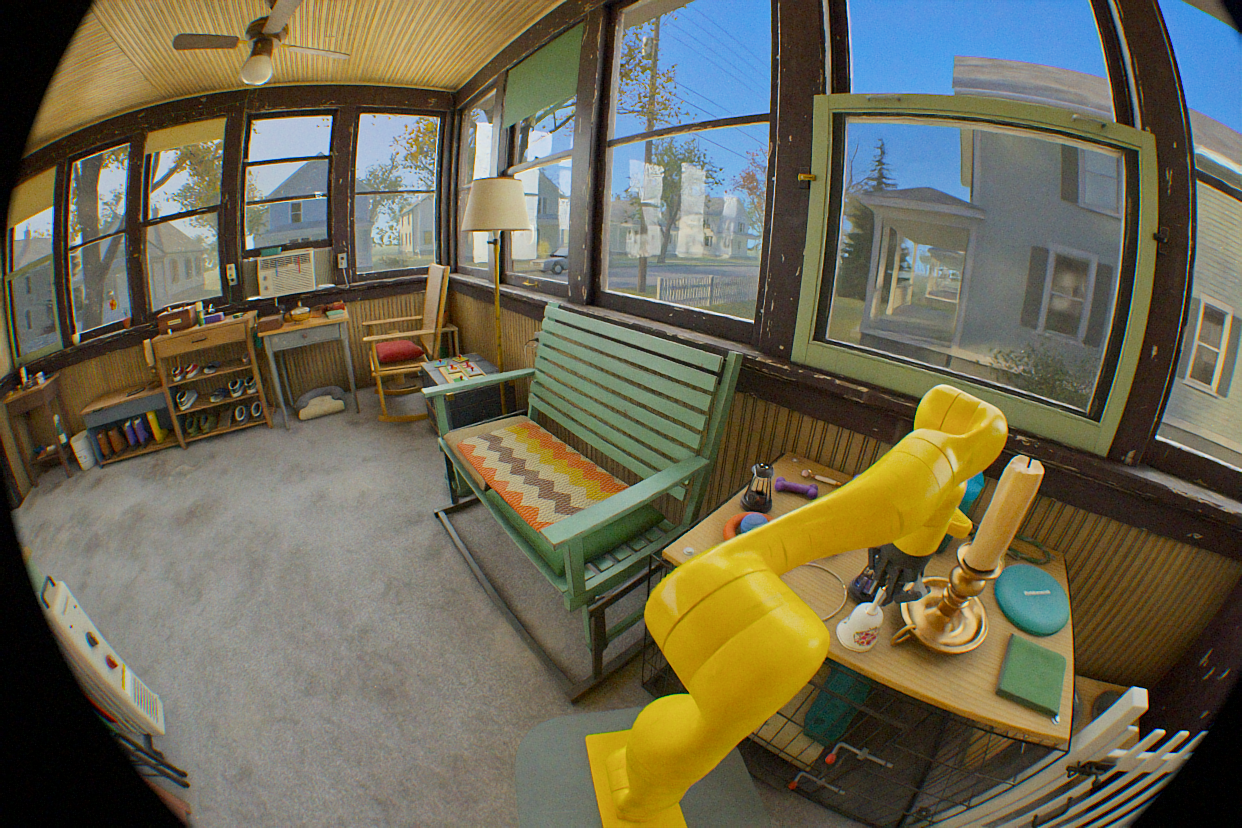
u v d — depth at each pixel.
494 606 1.141
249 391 1.766
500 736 0.678
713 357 1.083
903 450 0.281
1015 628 0.404
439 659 0.877
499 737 0.674
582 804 0.395
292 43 1.142
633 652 1.003
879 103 0.747
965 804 0.230
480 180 1.471
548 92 1.734
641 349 1.526
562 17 1.531
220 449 1.499
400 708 0.663
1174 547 0.280
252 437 1.742
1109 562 0.449
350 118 2.096
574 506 1.076
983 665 0.361
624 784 0.291
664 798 0.241
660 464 1.181
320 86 1.795
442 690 0.773
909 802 0.402
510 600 1.181
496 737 0.672
